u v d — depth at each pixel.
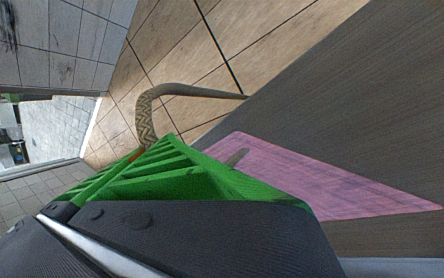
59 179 1.654
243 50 0.586
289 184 0.178
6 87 0.776
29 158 4.467
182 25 0.677
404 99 0.112
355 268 0.171
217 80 0.680
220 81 0.674
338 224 0.165
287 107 0.153
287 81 0.145
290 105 0.151
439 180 0.116
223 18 0.583
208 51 0.656
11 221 1.170
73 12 0.661
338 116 0.135
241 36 0.572
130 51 0.896
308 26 0.469
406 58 0.105
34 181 1.564
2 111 2.805
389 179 0.131
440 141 0.110
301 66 0.136
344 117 0.133
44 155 3.201
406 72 0.107
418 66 0.104
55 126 2.133
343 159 0.143
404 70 0.107
